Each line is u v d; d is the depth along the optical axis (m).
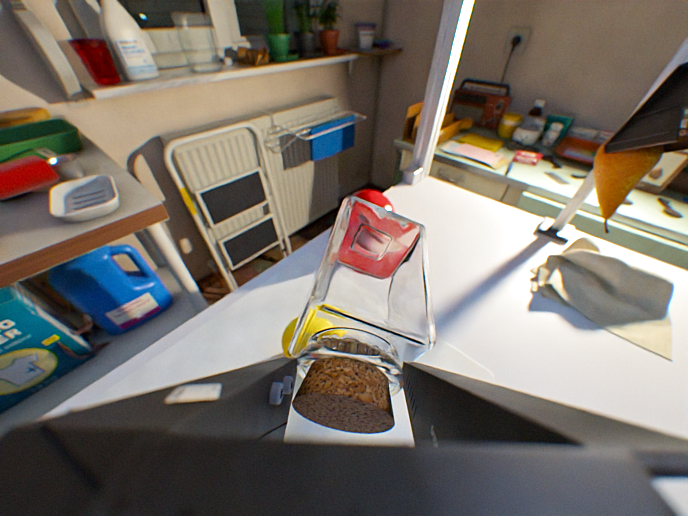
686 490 0.271
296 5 1.089
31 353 0.551
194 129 1.018
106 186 0.489
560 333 0.398
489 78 1.330
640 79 1.022
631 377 0.353
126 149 0.929
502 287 0.460
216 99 1.064
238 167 1.154
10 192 0.438
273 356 0.360
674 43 0.933
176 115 0.990
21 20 0.617
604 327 0.405
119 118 0.876
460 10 0.487
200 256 1.359
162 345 0.370
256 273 1.563
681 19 0.900
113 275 0.604
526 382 0.345
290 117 1.226
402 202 0.648
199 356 0.358
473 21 1.258
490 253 0.522
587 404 0.327
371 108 1.793
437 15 1.337
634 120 0.323
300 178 1.461
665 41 0.943
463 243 0.542
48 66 0.698
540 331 0.400
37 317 0.529
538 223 0.598
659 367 0.364
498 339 0.388
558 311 0.427
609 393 0.337
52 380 0.606
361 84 1.617
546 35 1.126
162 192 1.081
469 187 1.057
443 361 0.360
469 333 0.394
